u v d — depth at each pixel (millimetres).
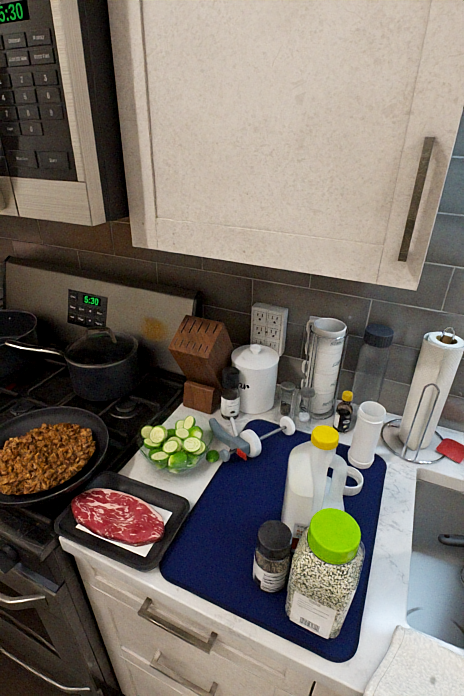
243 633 588
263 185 588
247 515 766
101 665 999
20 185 663
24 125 601
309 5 463
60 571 760
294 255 611
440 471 873
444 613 853
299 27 478
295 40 486
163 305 1089
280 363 1117
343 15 454
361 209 546
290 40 488
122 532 708
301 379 1112
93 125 592
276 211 597
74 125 565
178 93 577
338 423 965
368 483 838
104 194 646
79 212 636
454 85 437
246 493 812
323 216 572
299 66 497
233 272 1046
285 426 952
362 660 557
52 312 1260
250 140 565
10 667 1276
